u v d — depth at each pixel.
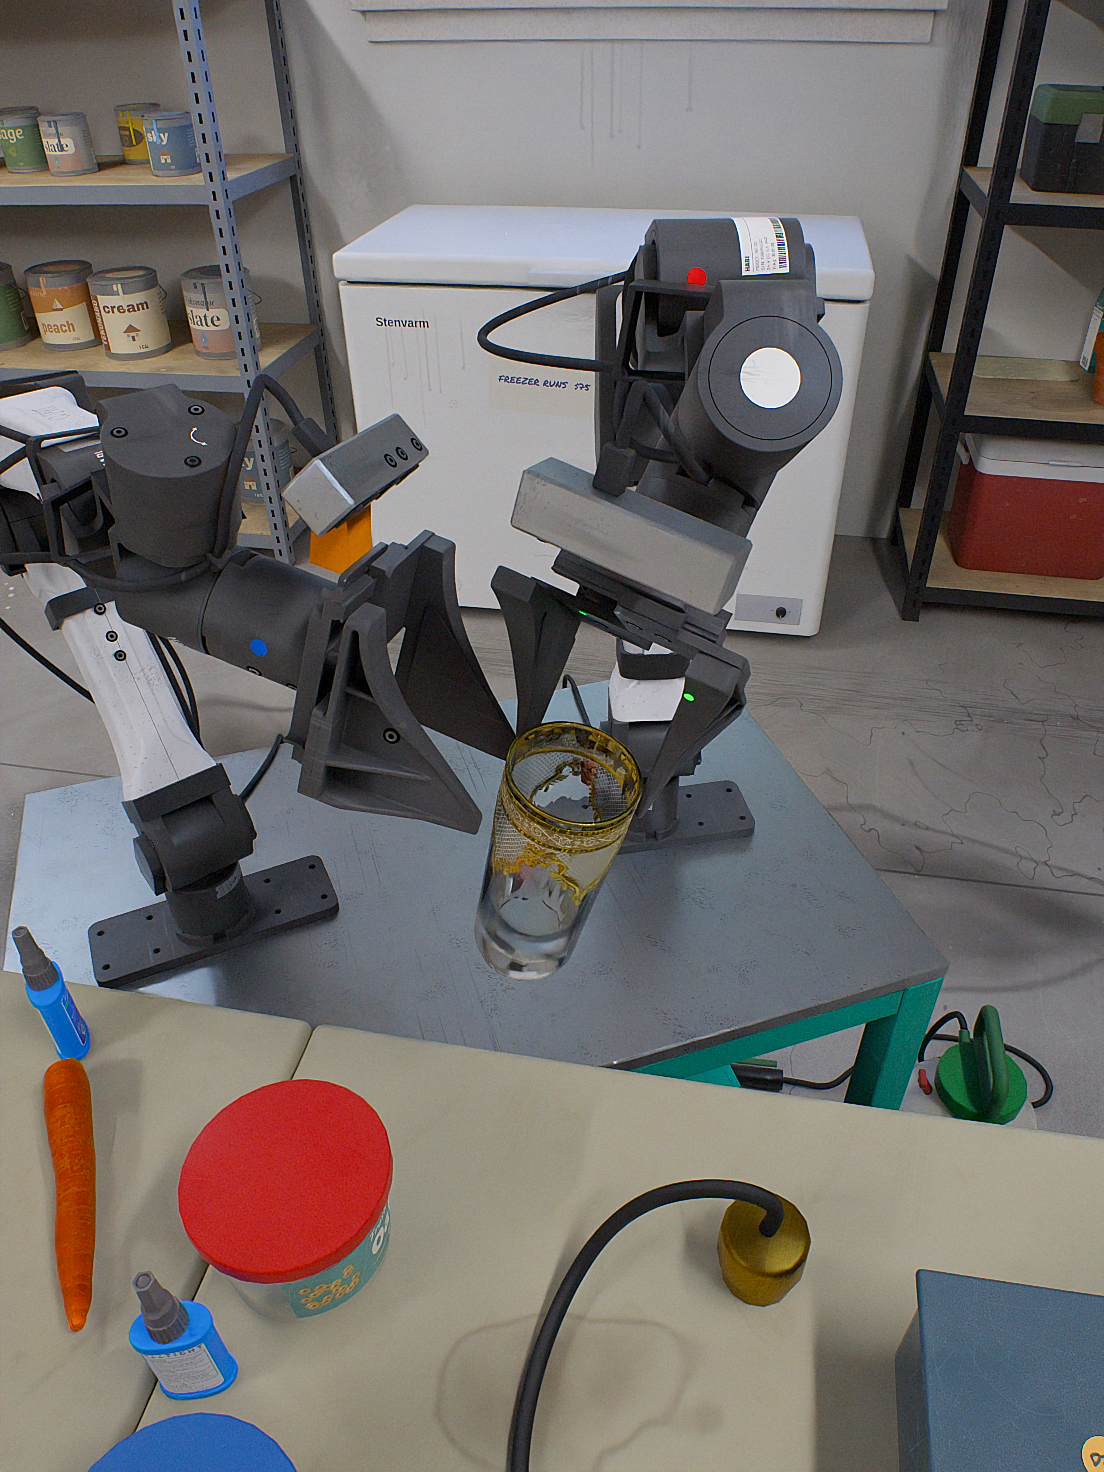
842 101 2.271
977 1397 0.432
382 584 0.484
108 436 0.434
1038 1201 0.590
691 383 0.407
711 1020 0.780
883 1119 0.635
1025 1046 1.541
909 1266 0.562
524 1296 0.553
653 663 0.800
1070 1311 0.459
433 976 0.818
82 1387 0.515
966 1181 0.601
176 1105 0.648
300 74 2.439
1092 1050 1.532
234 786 1.007
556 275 1.976
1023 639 2.453
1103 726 2.175
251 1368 0.524
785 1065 1.523
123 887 0.899
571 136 2.418
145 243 2.759
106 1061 0.675
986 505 2.413
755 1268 0.519
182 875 0.754
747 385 0.393
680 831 0.934
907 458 2.695
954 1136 0.625
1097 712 2.216
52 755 2.139
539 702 0.526
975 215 2.358
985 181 2.130
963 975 1.651
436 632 0.533
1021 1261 0.562
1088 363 2.412
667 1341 0.533
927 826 1.934
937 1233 0.576
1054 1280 0.553
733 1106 0.644
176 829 0.750
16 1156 0.620
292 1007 0.794
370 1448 0.494
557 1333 0.531
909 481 2.765
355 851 0.932
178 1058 0.677
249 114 2.514
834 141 2.322
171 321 2.857
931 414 2.653
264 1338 0.536
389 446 0.467
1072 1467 0.409
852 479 2.798
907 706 2.241
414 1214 0.591
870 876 0.899
